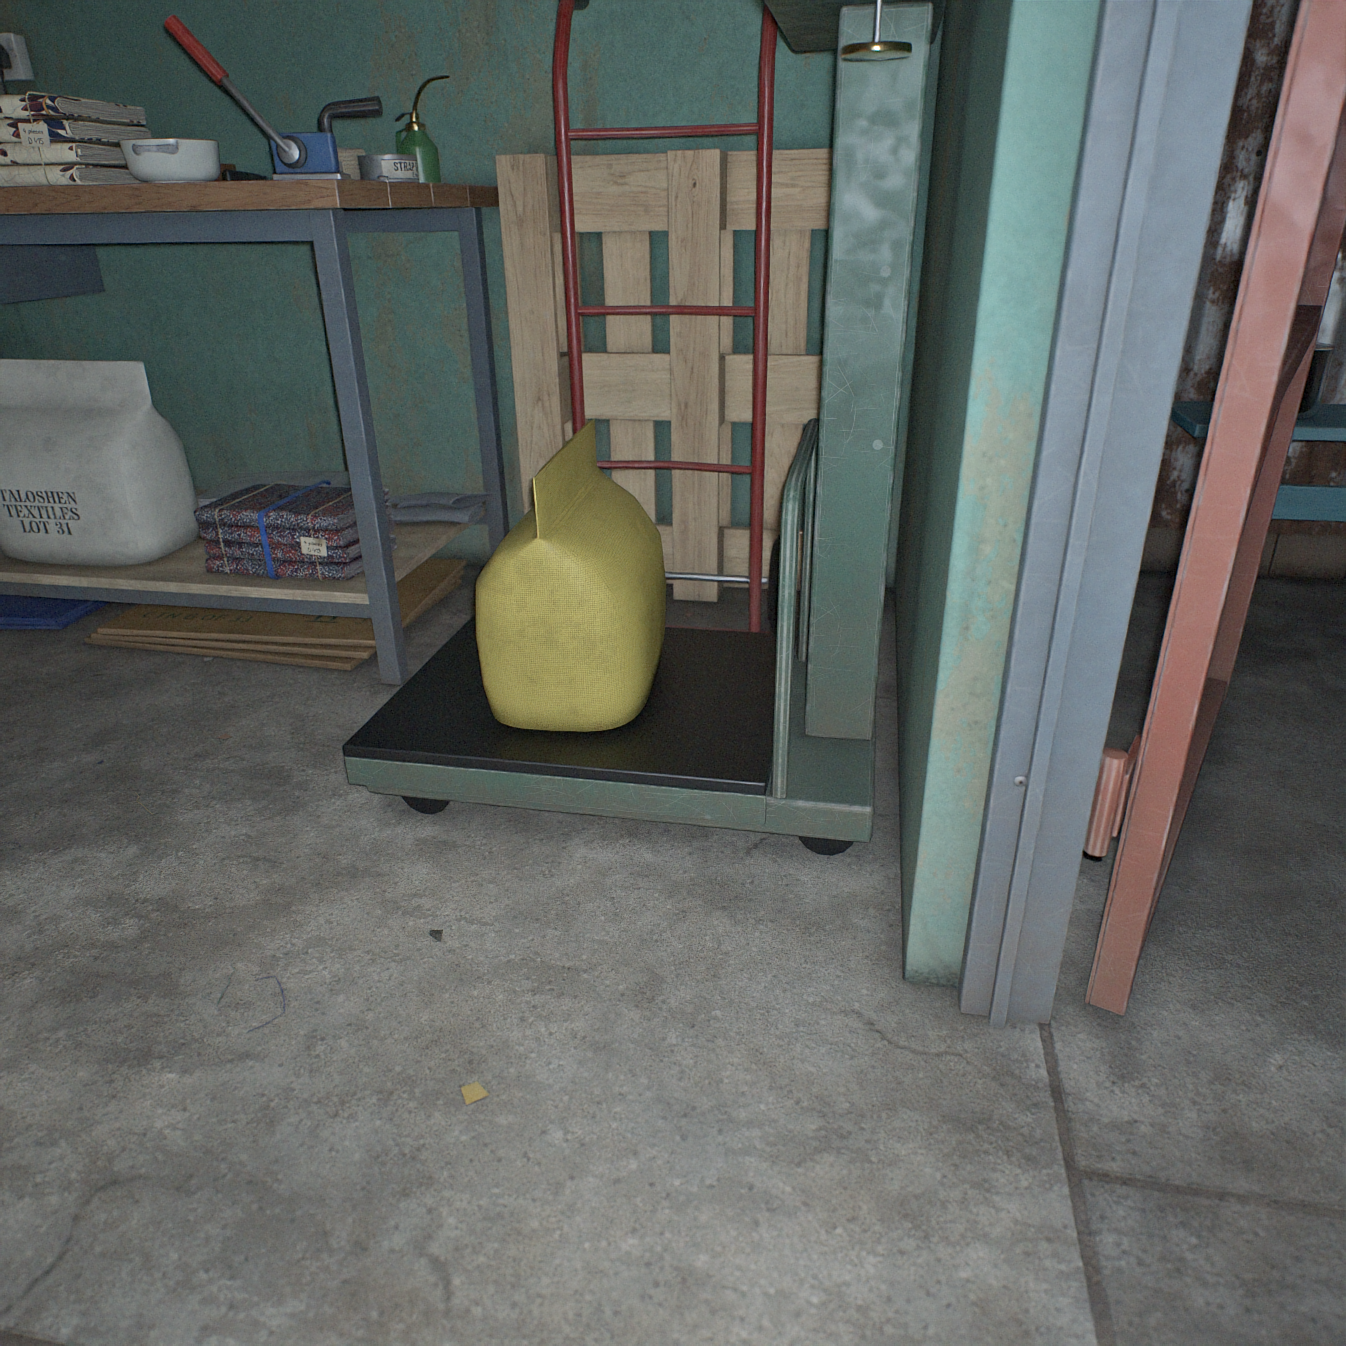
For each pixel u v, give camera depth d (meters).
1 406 1.923
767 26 1.583
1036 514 0.837
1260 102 1.902
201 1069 1.024
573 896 1.272
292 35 2.027
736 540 2.242
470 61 1.982
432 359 2.258
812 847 1.339
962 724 0.970
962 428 0.872
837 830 1.302
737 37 1.874
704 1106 0.972
